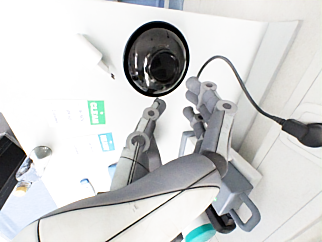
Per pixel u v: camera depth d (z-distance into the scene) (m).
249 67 0.357
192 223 0.430
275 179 0.288
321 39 0.247
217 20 0.275
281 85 0.313
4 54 0.210
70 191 0.398
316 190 0.228
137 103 0.317
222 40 0.299
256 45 0.329
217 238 0.499
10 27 0.197
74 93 0.267
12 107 0.249
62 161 0.338
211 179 0.071
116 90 0.287
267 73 0.323
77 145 0.325
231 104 0.109
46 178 0.350
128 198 0.062
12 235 1.728
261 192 0.321
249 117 0.378
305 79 0.227
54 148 0.314
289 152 0.259
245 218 0.372
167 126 0.378
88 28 0.223
